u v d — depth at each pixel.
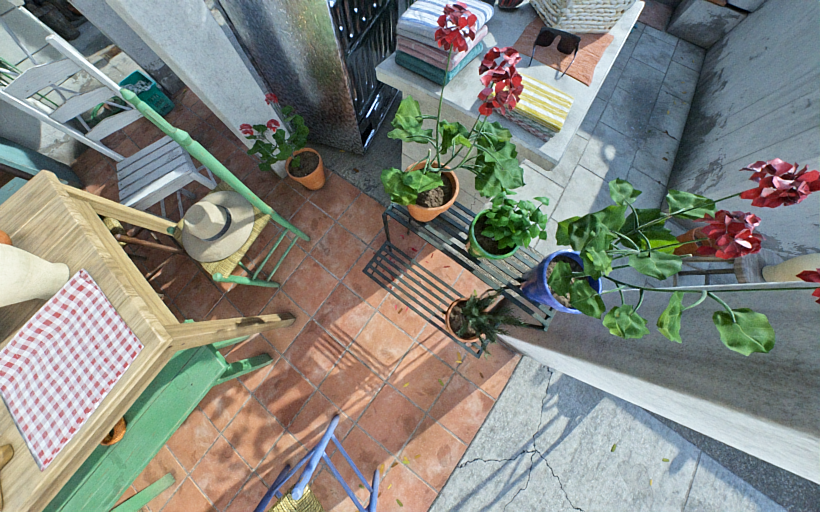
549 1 0.609
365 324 1.150
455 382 1.054
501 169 0.323
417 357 1.094
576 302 0.342
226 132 1.562
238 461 0.959
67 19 2.136
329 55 0.797
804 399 0.199
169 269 1.254
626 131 1.495
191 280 1.234
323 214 1.335
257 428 1.003
